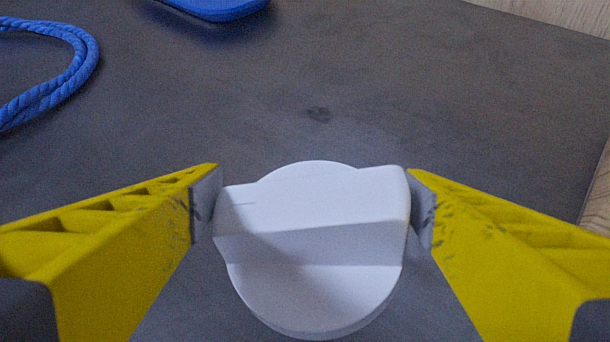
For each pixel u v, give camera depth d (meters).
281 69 0.255
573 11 0.298
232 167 0.191
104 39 0.290
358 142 0.203
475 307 0.061
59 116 0.222
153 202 0.068
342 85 0.241
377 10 0.320
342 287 0.099
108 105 0.229
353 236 0.087
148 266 0.063
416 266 0.151
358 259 0.098
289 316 0.097
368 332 0.133
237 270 0.104
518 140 0.203
